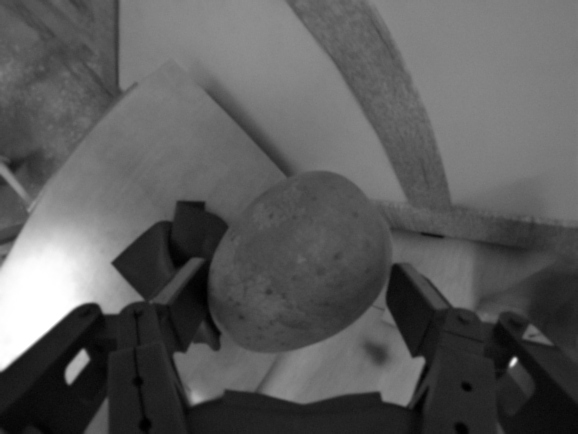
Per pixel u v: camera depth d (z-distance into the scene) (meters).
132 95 0.282
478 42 0.147
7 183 0.546
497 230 0.328
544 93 0.136
